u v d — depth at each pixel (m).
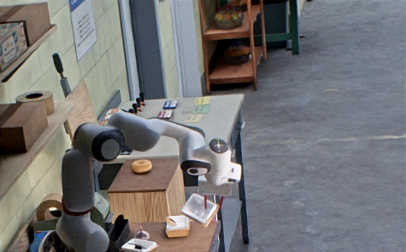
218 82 8.990
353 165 7.050
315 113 8.149
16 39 3.738
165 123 3.629
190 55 8.662
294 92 8.717
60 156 4.954
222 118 5.478
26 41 3.871
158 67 7.202
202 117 5.540
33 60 4.601
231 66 9.231
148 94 7.305
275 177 7.048
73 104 4.247
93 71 5.543
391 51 9.432
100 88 5.672
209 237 4.235
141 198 4.591
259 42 10.077
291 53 9.837
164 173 4.716
